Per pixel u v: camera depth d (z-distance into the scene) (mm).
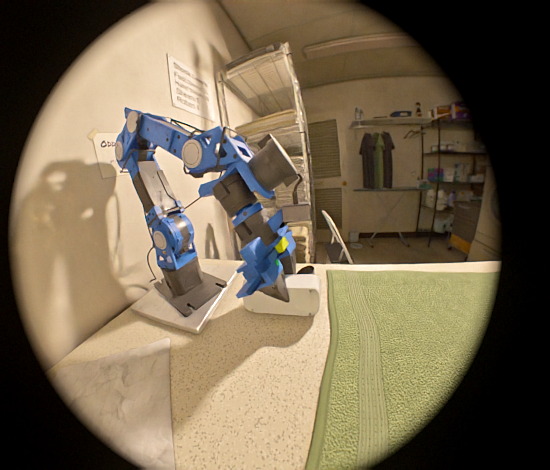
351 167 2257
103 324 292
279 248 238
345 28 873
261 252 206
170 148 232
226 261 539
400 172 1955
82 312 251
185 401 151
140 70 338
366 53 1157
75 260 250
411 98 1487
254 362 201
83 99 223
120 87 299
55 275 208
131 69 312
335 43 1056
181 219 332
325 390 143
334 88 1899
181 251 336
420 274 270
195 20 496
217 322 286
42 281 183
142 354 217
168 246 306
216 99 739
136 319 305
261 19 831
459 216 1304
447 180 1401
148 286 431
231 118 897
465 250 1228
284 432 113
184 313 284
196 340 248
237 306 323
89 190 277
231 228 729
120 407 130
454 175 1413
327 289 322
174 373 189
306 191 774
